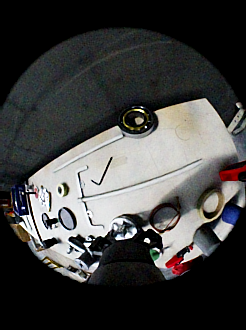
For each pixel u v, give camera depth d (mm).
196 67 119
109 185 261
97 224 244
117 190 238
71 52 72
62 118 220
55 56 64
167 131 243
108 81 166
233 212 84
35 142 249
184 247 146
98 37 59
